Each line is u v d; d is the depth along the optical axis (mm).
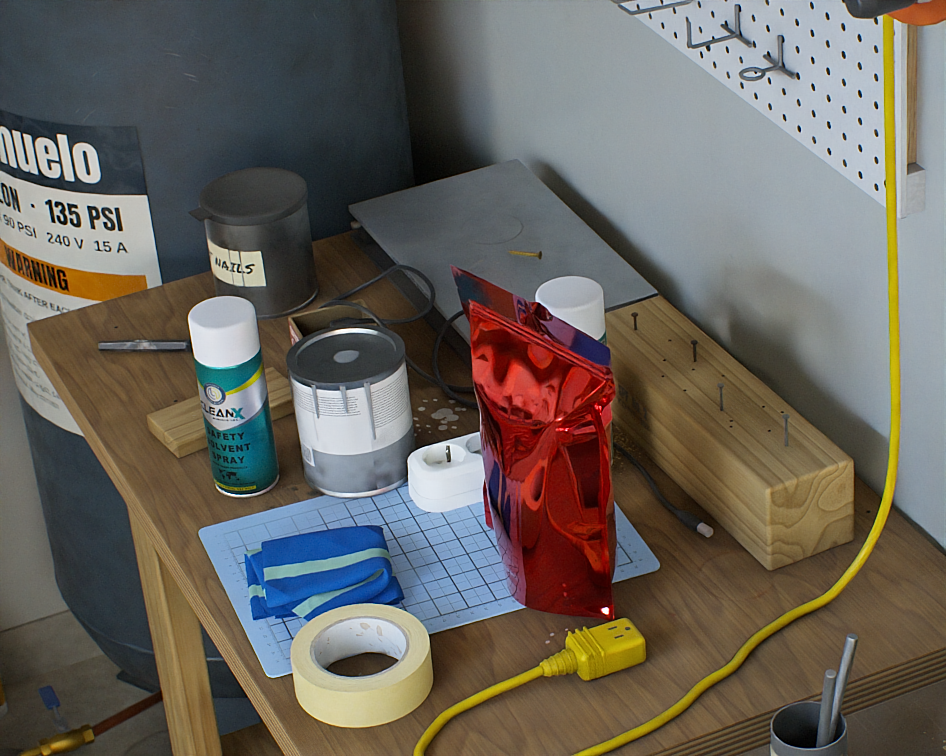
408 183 3155
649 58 2649
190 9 2813
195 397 2633
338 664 2288
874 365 2392
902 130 2173
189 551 2446
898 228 2276
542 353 2217
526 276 2740
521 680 2229
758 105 2399
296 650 2244
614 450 2532
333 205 3011
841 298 2413
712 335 2704
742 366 2475
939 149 2173
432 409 2617
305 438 2484
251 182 2788
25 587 3704
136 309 2826
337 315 2704
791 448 2354
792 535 2342
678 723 2188
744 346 2639
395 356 2459
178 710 3028
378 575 2359
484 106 3119
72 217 2962
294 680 2241
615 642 2240
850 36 2204
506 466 2254
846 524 2366
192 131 2886
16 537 3660
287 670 2282
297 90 2914
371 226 2850
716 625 2294
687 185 2653
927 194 2213
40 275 3041
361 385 2432
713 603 2320
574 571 2284
